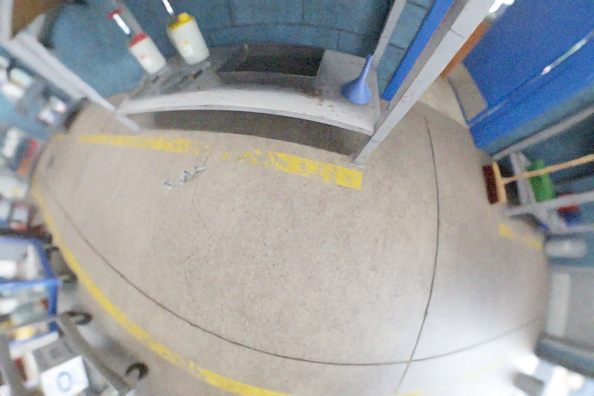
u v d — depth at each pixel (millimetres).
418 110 733
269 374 395
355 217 558
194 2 306
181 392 325
